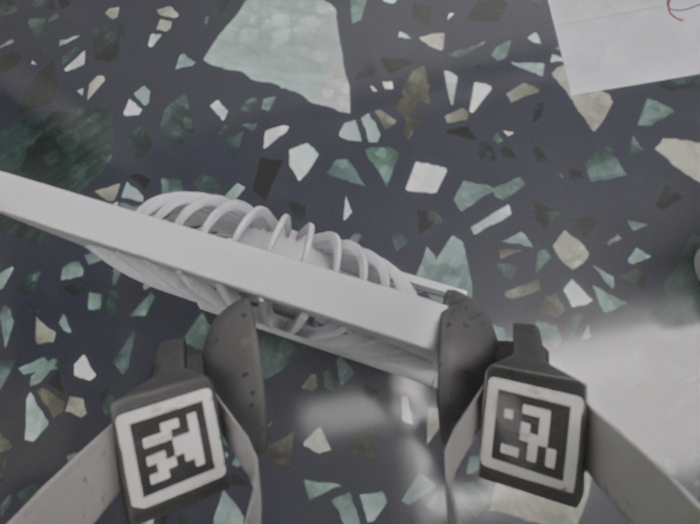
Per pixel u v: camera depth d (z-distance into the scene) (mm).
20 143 382
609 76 321
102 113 377
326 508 287
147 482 94
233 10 380
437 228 315
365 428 294
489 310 299
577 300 292
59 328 340
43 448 322
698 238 290
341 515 285
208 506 297
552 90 325
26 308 348
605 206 302
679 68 315
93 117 377
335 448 294
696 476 262
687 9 323
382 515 282
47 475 317
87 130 375
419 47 348
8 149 383
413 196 323
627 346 282
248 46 370
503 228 309
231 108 360
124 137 368
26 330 344
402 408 293
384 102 342
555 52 331
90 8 403
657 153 305
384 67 348
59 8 409
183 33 382
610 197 303
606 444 88
